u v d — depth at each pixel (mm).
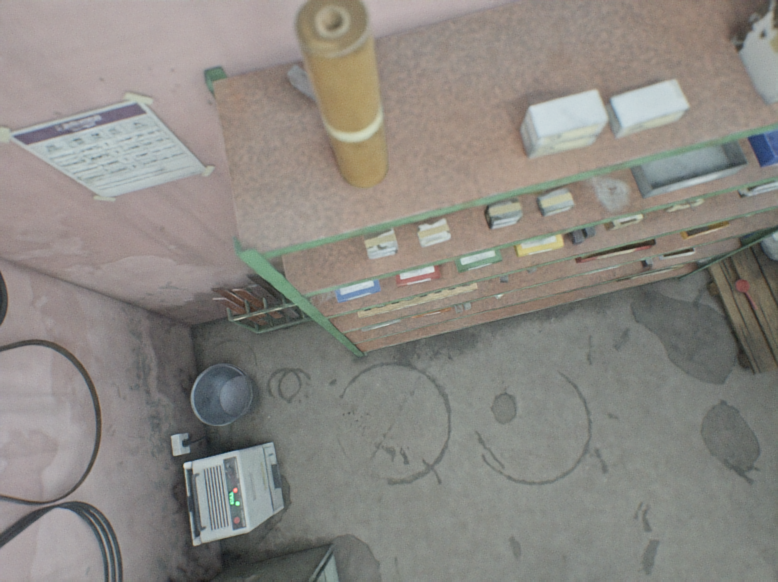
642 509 2251
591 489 2287
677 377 2371
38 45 810
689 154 1180
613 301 2479
